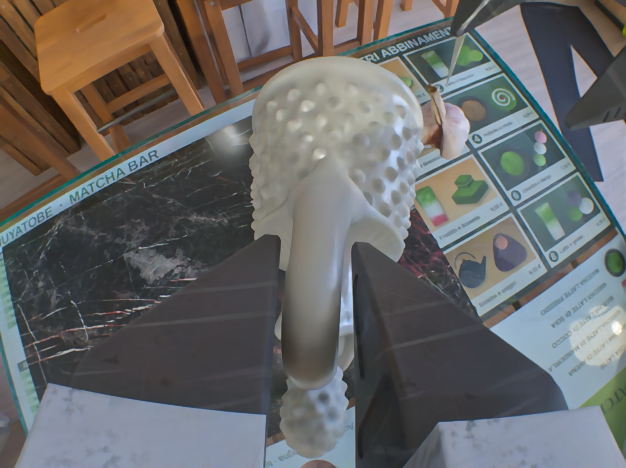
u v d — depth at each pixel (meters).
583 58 1.698
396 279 0.084
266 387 0.052
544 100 1.623
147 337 0.057
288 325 0.080
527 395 0.052
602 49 1.720
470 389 0.053
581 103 0.111
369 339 0.073
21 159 1.483
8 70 1.122
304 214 0.094
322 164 0.117
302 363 0.079
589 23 1.781
